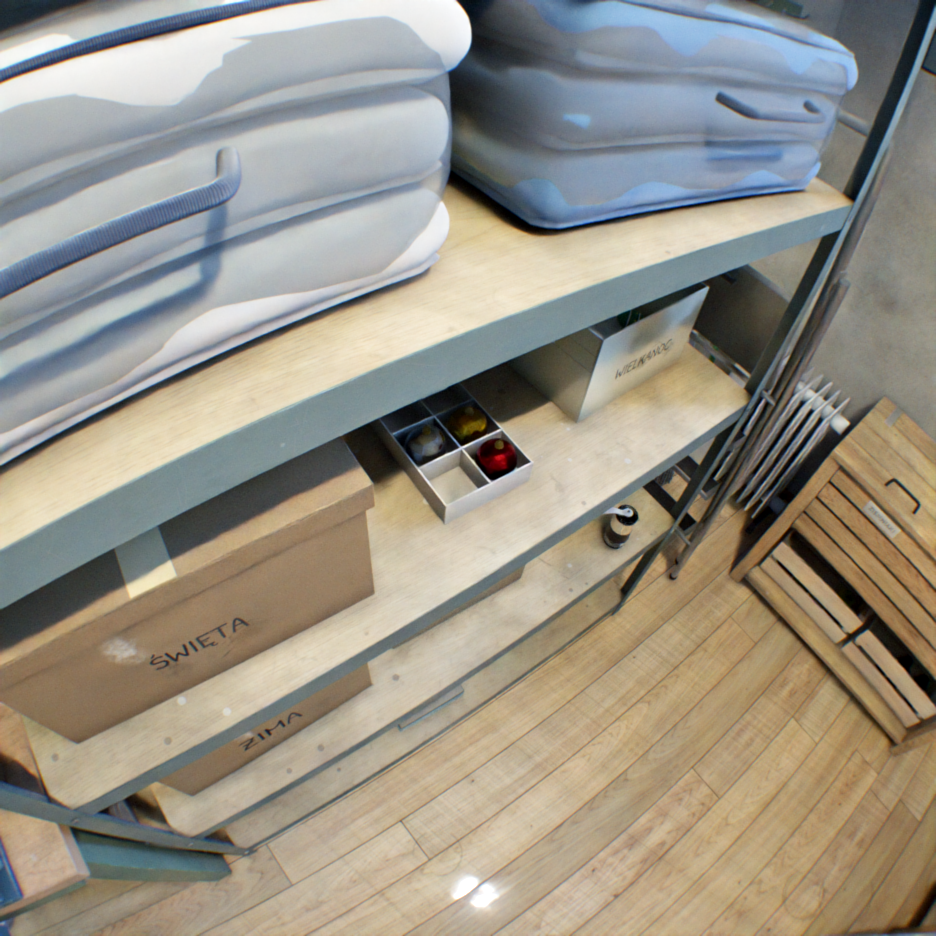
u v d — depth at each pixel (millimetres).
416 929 1206
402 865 1309
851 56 494
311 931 1171
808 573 1702
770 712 1633
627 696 1650
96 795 542
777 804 1448
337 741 1028
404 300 419
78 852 573
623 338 866
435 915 1234
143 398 341
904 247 1362
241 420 336
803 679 1706
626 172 469
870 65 1147
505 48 421
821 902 1248
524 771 1495
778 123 530
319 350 379
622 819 1423
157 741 598
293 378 361
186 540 500
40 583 298
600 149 461
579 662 1708
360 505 572
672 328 971
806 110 538
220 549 499
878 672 1576
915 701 1467
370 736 1044
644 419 992
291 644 697
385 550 793
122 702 572
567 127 405
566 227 513
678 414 1009
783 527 1642
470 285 438
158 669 571
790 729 1598
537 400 994
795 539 1959
